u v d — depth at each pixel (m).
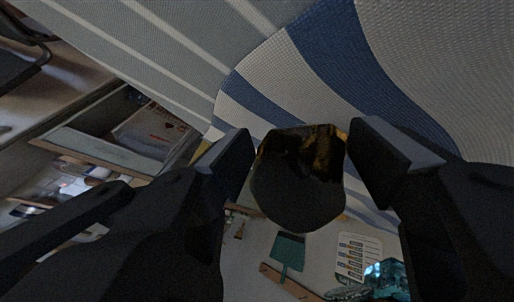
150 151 1.645
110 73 1.101
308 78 0.084
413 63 0.065
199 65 0.097
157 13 0.075
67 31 0.100
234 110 0.126
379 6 0.053
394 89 0.077
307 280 0.899
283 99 0.102
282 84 0.092
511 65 0.058
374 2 0.052
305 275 0.922
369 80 0.076
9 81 0.644
